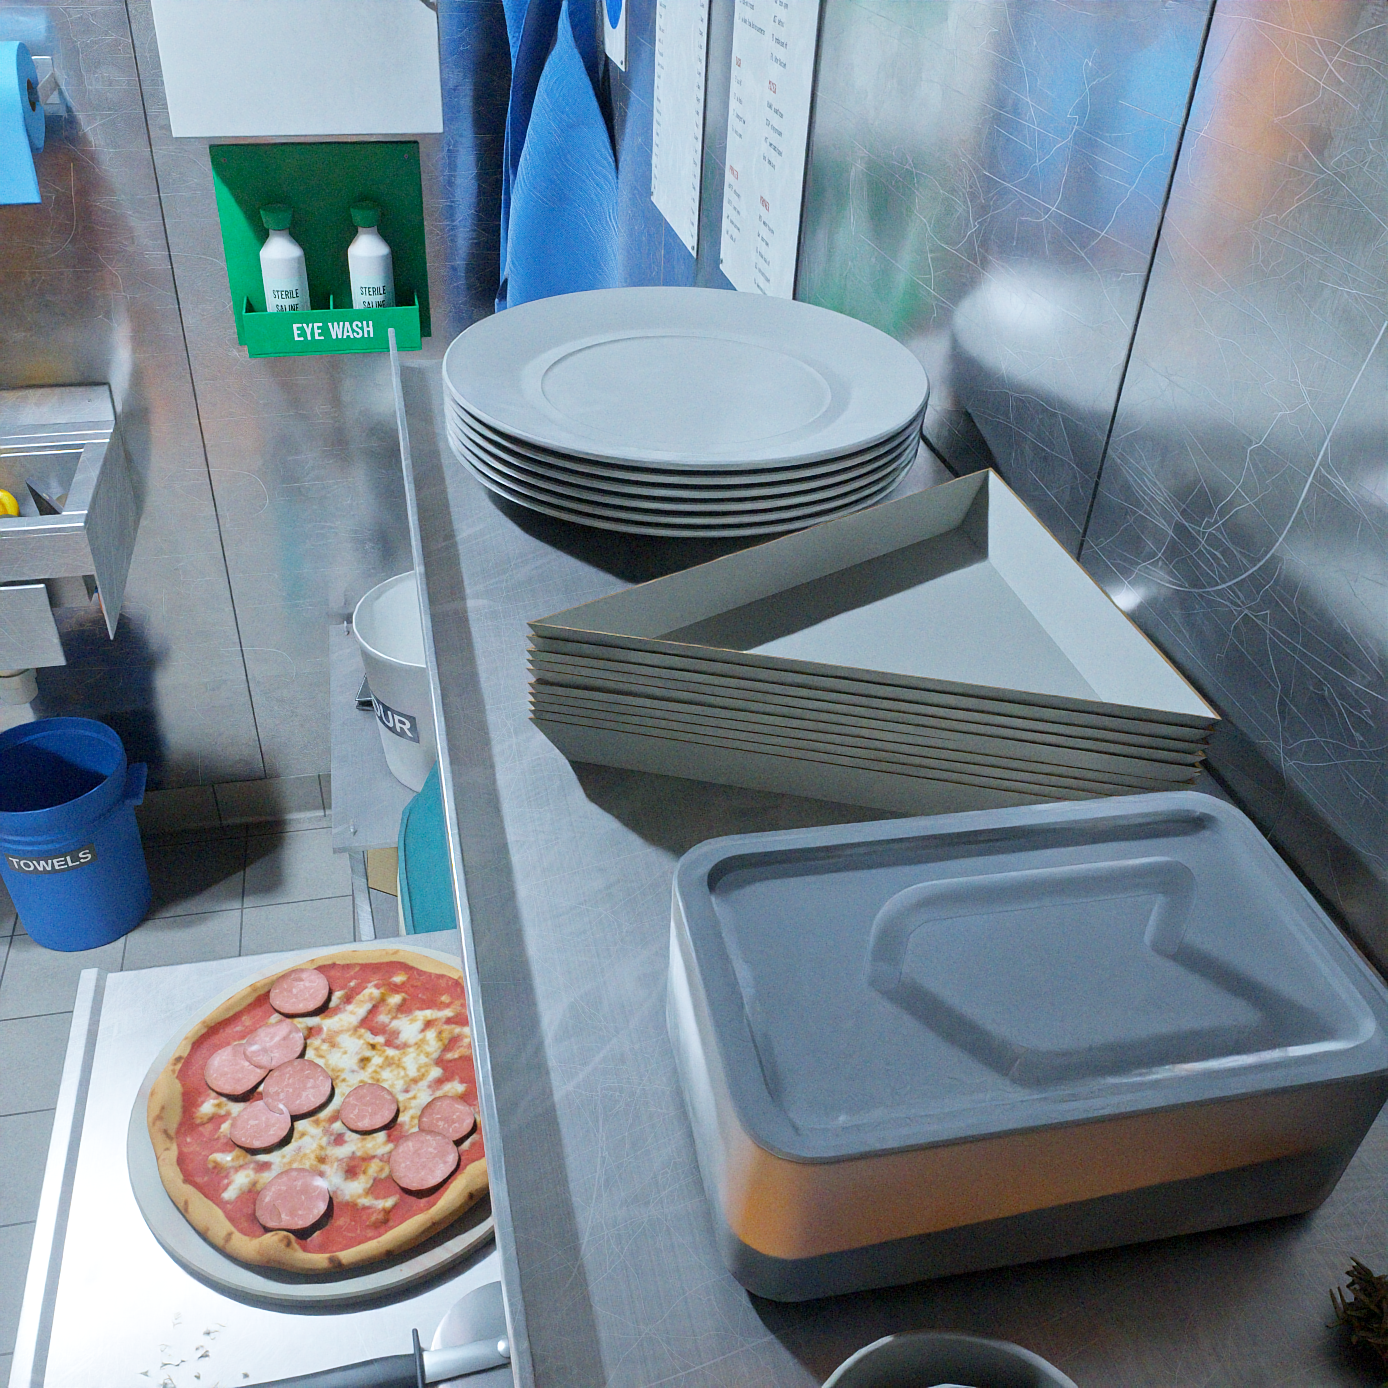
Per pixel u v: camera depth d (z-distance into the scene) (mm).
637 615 485
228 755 2466
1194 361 498
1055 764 454
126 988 1060
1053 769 455
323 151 1877
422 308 2046
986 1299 329
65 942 2246
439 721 481
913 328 757
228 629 2309
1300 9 420
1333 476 430
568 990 407
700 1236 341
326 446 2152
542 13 1554
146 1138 933
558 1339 316
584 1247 337
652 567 622
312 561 2269
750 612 510
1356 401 415
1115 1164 310
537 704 479
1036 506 634
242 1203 883
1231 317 473
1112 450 562
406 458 657
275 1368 815
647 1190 351
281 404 2092
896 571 541
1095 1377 314
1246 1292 333
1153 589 542
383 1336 836
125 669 2309
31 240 1863
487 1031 393
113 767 2281
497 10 1827
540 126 1594
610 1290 327
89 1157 931
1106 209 546
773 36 944
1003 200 634
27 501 2001
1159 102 501
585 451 594
